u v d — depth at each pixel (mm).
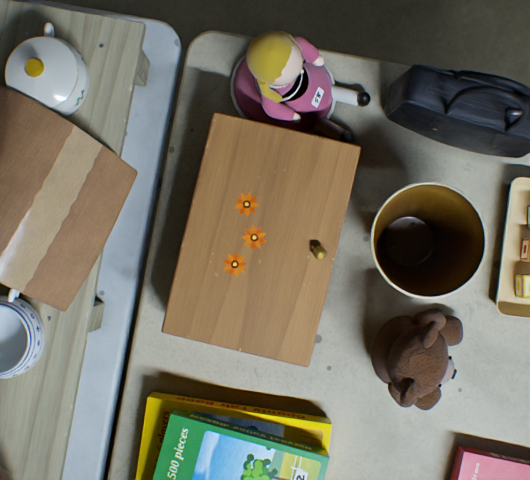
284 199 1057
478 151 1137
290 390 1171
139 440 1170
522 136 1037
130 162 1179
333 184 1057
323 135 1180
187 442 1071
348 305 1174
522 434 1169
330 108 1166
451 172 1178
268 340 1052
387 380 1084
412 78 1037
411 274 1138
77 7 1186
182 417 1072
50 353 1033
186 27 1928
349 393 1171
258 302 1054
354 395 1171
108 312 1174
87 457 1170
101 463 1173
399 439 1170
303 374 1172
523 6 1928
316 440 1120
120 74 1041
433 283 1087
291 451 1071
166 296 1175
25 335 1025
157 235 1177
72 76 973
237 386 1172
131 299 1179
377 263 1018
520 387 1171
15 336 1025
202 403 1133
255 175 1057
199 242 1055
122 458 1169
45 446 1031
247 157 1058
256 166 1058
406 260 1171
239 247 1055
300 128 1148
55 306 1015
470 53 1926
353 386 1171
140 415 1171
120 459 1169
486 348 1172
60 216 980
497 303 1139
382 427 1170
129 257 1176
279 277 1054
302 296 1054
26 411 1032
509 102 1031
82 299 1035
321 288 1054
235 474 1070
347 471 1169
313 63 1099
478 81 1038
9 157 950
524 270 1173
